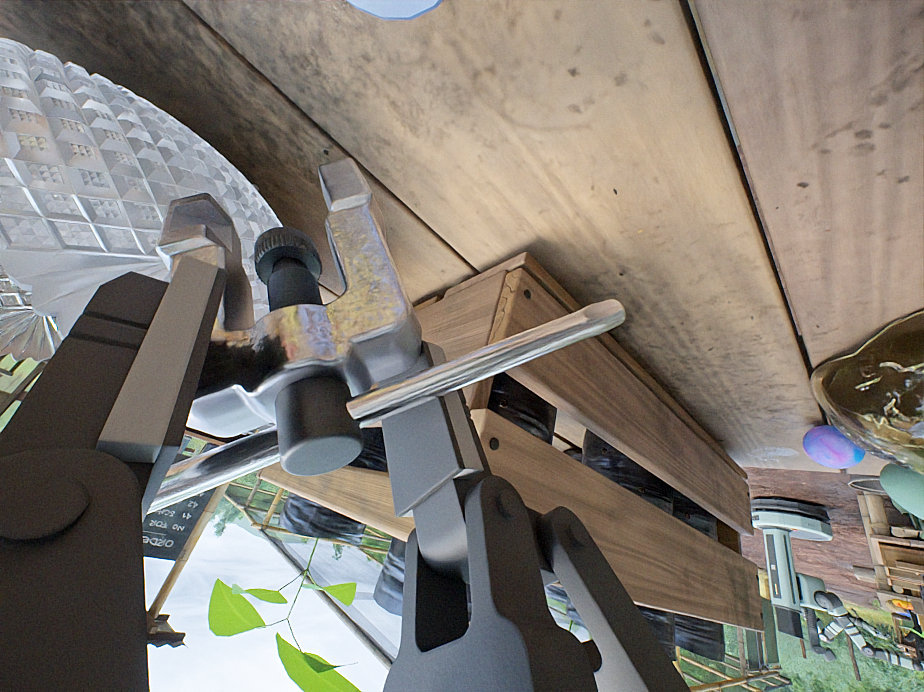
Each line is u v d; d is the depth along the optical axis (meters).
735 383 0.285
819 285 0.184
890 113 0.119
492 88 0.144
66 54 0.184
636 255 0.199
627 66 0.126
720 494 0.340
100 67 0.184
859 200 0.144
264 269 0.093
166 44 0.165
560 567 0.066
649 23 0.115
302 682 0.262
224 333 0.071
